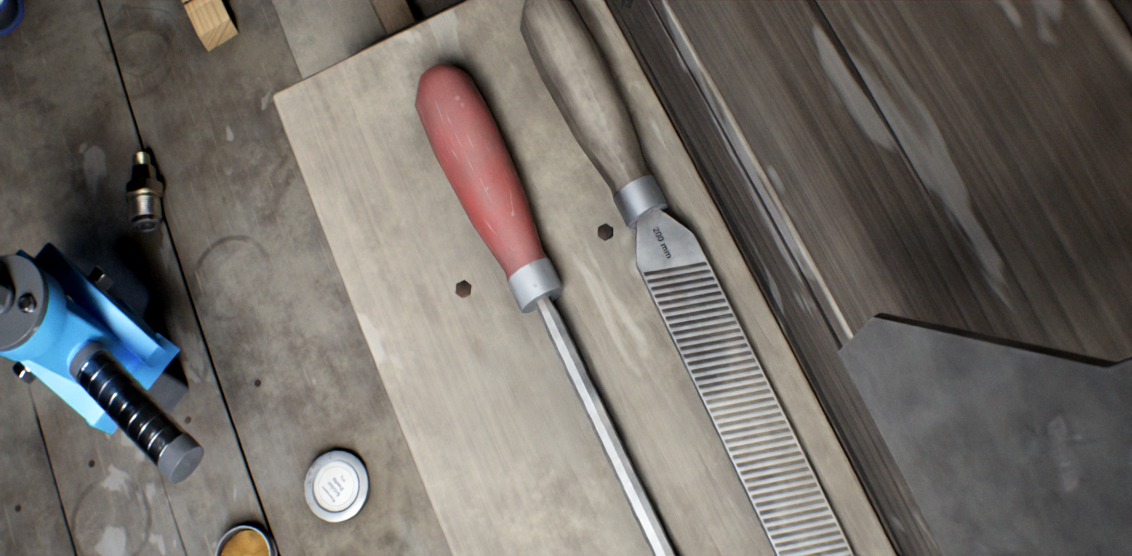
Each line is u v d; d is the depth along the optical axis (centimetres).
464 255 39.5
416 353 38.4
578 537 36.1
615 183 38.4
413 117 41.4
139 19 105.3
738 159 35.3
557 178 40.3
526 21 40.1
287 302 95.0
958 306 23.8
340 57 68.6
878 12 21.7
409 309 38.9
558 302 38.8
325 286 95.4
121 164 100.1
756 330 38.2
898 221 25.1
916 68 21.2
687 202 39.8
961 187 21.4
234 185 98.9
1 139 101.6
